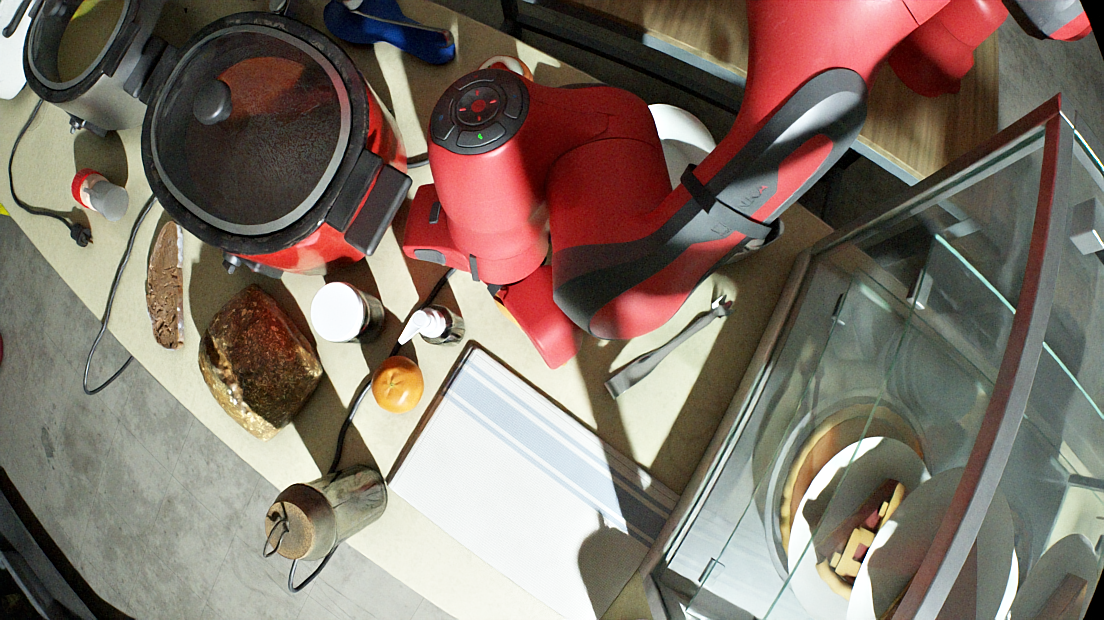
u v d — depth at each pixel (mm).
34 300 1918
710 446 657
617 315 382
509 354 716
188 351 779
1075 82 1367
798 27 251
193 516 1727
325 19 768
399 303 740
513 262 492
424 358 730
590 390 699
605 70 1658
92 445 1813
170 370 782
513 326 718
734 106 1462
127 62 677
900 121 657
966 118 639
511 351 716
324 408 743
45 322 1897
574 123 391
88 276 823
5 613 1570
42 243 850
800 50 254
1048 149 191
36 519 1844
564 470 690
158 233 805
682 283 367
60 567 1809
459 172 388
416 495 712
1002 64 1446
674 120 597
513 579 687
